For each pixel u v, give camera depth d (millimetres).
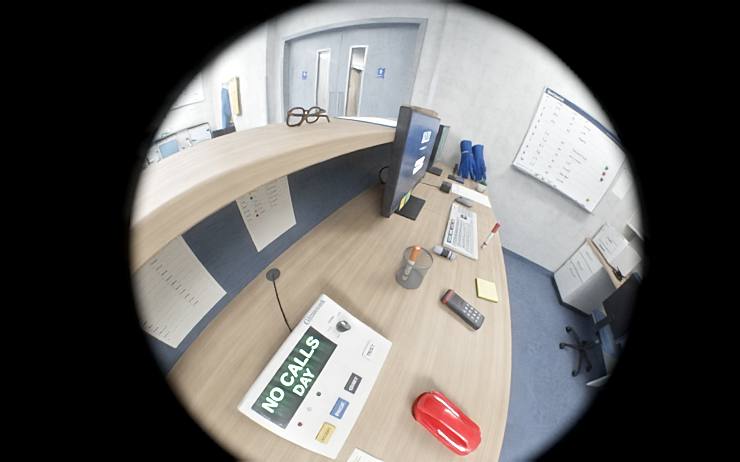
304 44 1237
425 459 187
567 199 1214
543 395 777
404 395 279
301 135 207
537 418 656
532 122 1003
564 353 1027
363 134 265
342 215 666
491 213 956
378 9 788
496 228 590
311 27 1015
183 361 196
